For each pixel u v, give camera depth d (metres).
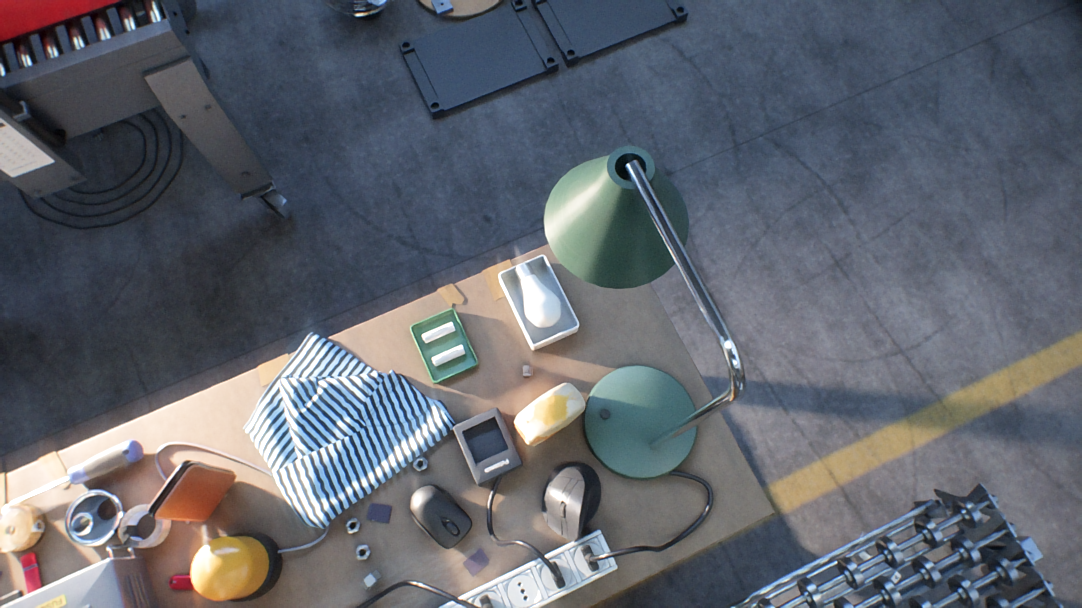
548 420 0.996
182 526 1.035
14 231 1.979
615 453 1.050
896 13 2.216
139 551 1.025
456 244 1.978
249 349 1.885
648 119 2.100
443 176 2.040
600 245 0.709
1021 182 2.047
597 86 2.132
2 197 2.009
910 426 1.838
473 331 1.125
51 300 1.921
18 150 1.410
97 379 1.859
